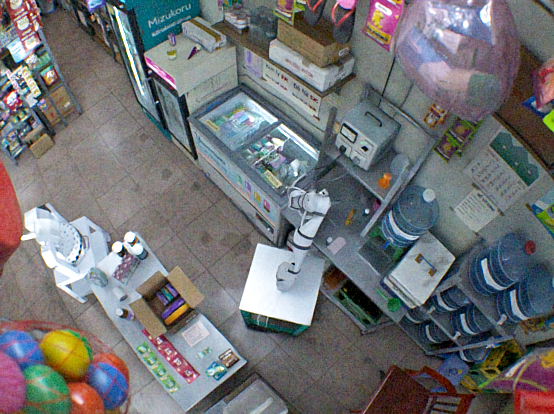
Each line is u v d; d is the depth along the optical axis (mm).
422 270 1821
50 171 3321
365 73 1676
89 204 3141
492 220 1552
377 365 2519
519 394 281
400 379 2041
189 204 3162
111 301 1988
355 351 2581
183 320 1840
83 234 2448
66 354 391
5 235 495
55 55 4395
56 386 317
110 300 1990
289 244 2737
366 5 1335
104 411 392
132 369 2454
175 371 1812
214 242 3000
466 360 2086
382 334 2643
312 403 2381
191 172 3320
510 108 901
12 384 256
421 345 2502
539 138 856
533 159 1113
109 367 483
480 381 2061
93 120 3653
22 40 1006
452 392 1767
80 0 3648
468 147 1427
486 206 1536
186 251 2955
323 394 2416
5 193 562
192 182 3269
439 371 2126
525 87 792
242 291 2809
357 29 1493
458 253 1965
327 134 1771
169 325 1925
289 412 1998
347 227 2217
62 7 5158
